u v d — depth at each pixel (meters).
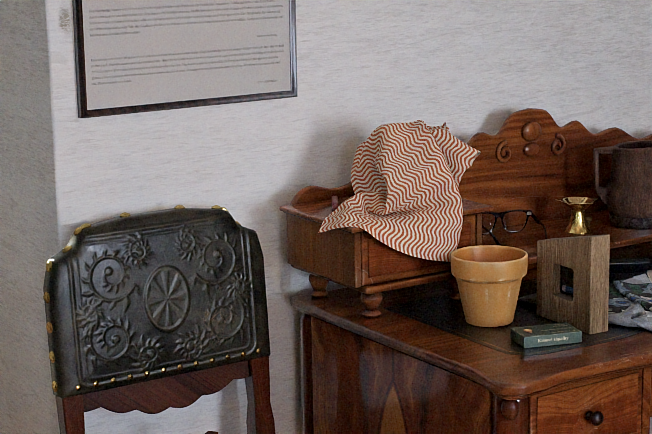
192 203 2.943
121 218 2.769
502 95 3.329
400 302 2.950
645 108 3.579
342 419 2.925
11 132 2.933
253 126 2.990
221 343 2.883
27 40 2.805
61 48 2.740
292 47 2.992
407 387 2.723
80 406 2.747
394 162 2.830
